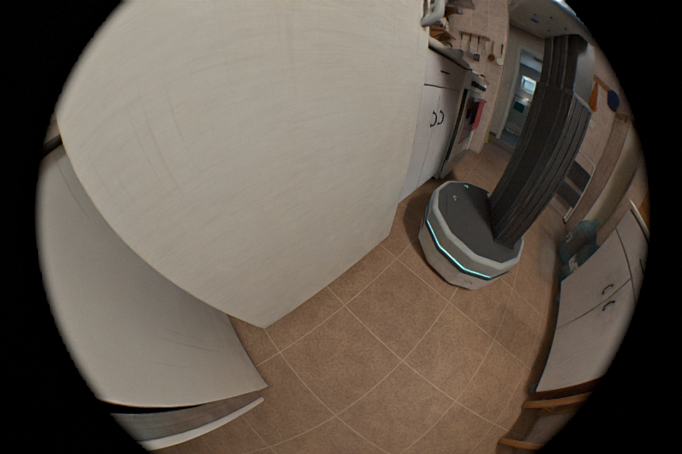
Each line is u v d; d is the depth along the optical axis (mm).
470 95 734
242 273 314
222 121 155
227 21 78
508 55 1219
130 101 57
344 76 221
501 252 517
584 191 572
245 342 525
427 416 299
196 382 160
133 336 94
